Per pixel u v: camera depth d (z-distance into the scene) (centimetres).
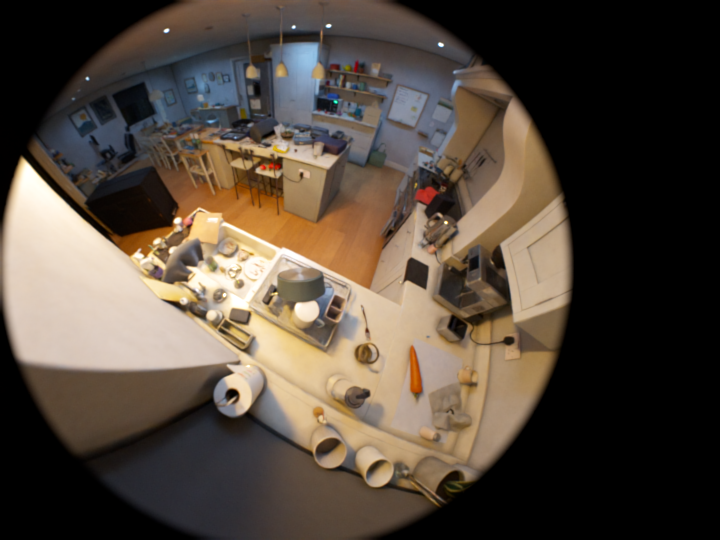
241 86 348.1
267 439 41.5
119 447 14.9
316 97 269.0
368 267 203.8
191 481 15.6
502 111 80.4
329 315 81.1
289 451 40.0
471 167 137.0
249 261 124.1
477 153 127.3
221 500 14.7
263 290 92.6
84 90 155.7
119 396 14.0
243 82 336.4
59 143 214.9
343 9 73.6
